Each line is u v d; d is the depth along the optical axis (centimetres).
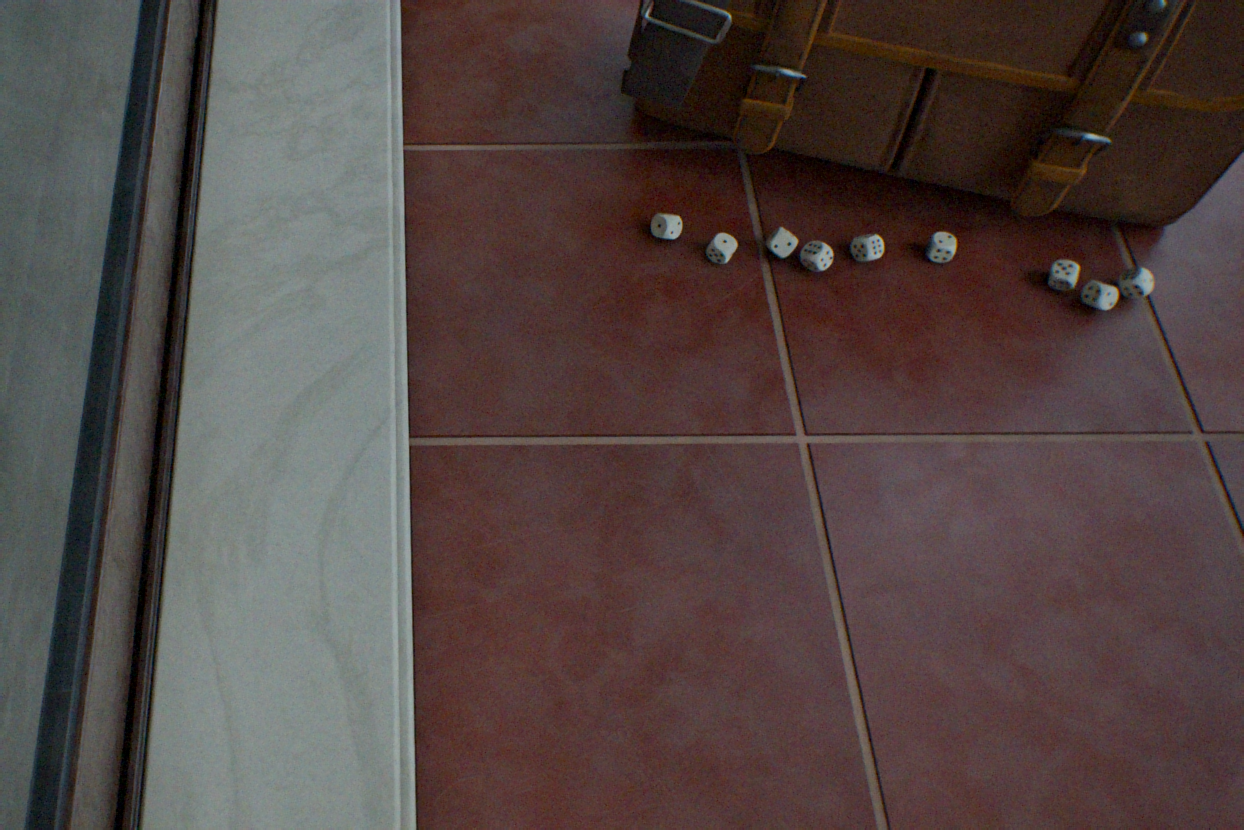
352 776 69.4
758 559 79.5
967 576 78.8
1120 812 71.2
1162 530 80.4
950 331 88.6
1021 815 71.1
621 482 82.4
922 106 86.9
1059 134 83.2
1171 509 81.2
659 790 71.9
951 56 82.2
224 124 95.2
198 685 72.2
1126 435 84.3
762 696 74.8
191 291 87.0
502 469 82.9
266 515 77.9
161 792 69.0
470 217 94.2
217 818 68.3
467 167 96.8
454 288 90.7
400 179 93.3
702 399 85.7
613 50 103.4
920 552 79.7
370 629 73.9
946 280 90.9
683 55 87.2
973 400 85.6
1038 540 80.1
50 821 56.4
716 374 86.7
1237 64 77.8
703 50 86.5
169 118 84.9
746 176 96.4
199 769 69.7
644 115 99.6
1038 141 85.4
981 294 90.3
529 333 88.6
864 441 84.1
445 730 73.8
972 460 83.1
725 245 90.6
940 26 81.0
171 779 69.4
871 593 78.2
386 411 81.8
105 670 64.3
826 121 91.0
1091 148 84.2
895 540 80.1
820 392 86.0
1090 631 76.9
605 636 76.8
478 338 88.4
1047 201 89.1
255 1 102.3
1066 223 93.6
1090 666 75.7
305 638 73.7
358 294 86.8
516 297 90.3
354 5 102.0
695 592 78.3
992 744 73.3
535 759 72.9
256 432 81.0
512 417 85.0
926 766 72.6
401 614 75.3
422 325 89.0
